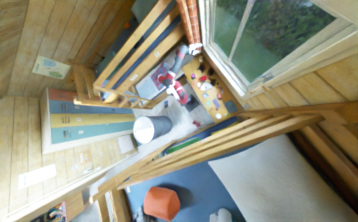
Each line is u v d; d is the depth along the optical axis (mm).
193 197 743
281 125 387
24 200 1127
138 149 2892
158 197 729
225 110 1234
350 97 288
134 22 1210
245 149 613
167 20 843
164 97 2411
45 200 1236
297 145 514
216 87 1276
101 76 1031
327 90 328
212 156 470
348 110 275
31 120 1485
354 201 435
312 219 384
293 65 385
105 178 3557
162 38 1016
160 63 2194
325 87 329
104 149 2130
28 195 1168
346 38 215
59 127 1430
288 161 440
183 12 717
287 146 463
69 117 1591
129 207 1047
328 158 416
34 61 1233
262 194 456
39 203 1193
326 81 320
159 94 2207
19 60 1160
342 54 243
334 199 383
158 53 1112
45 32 1062
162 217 652
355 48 221
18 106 1451
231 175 532
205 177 714
